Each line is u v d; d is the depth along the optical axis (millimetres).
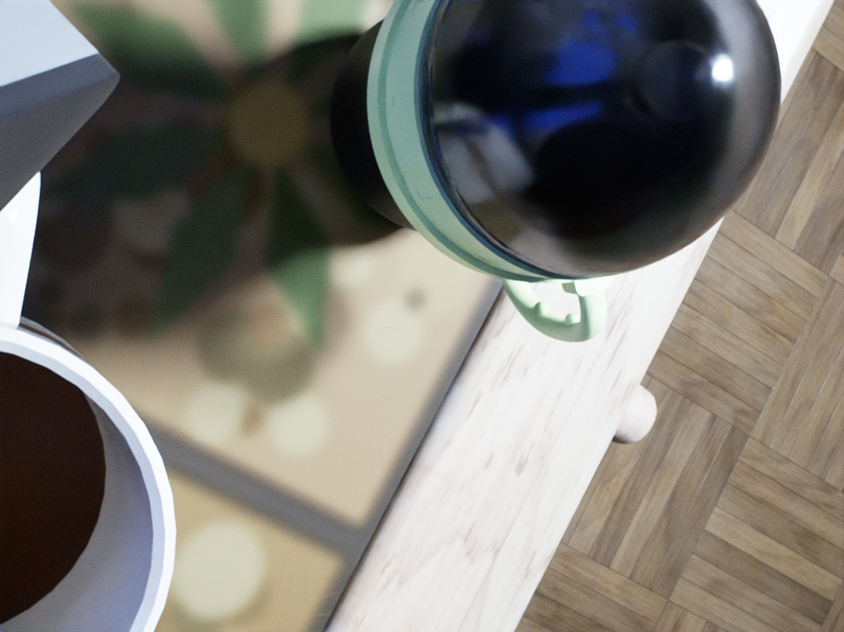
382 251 358
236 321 346
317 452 356
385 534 365
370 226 356
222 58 339
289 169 347
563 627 1135
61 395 301
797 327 1192
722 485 1178
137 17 331
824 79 1181
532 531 379
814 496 1213
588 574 1139
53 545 303
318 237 352
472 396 370
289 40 345
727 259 1161
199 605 349
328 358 355
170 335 340
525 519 378
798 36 396
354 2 350
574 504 384
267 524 353
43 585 303
